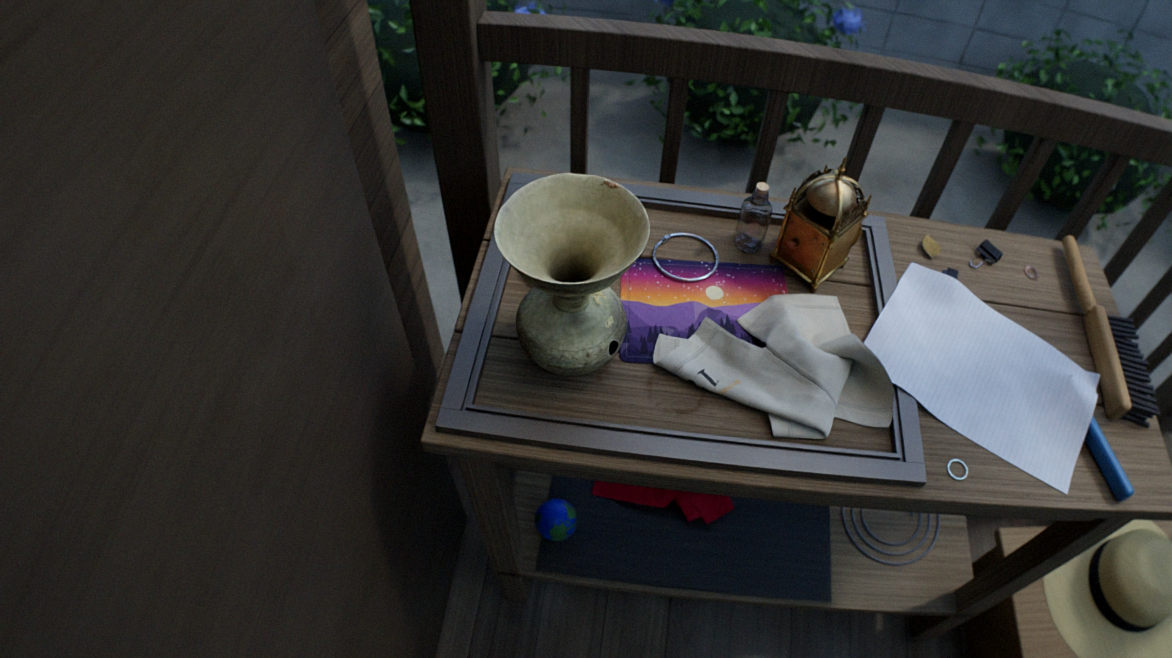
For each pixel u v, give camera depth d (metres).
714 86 2.317
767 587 1.111
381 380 0.811
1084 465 0.707
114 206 0.336
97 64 0.303
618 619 1.263
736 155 2.801
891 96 0.861
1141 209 2.741
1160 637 0.968
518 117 2.918
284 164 0.522
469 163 1.030
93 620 0.332
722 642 1.237
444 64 0.895
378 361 0.794
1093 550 1.074
